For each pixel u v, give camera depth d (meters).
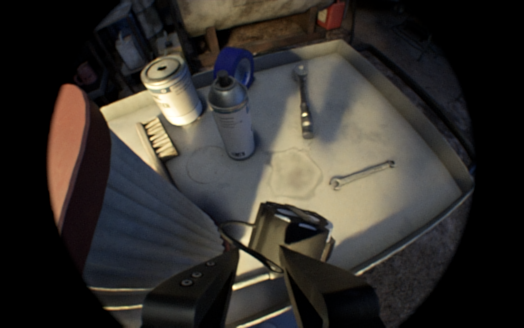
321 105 0.477
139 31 1.637
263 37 2.157
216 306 0.090
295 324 0.858
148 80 0.345
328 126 0.444
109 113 0.471
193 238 0.189
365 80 0.523
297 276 0.088
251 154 0.408
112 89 1.840
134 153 0.148
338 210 0.347
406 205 0.344
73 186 0.062
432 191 0.354
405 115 0.444
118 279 0.089
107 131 0.097
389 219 0.334
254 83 0.528
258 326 0.849
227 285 0.102
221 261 0.098
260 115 0.469
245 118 0.306
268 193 0.369
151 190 0.137
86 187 0.069
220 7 1.410
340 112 0.464
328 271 0.078
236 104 0.272
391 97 0.466
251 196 0.368
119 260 0.089
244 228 0.339
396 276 0.942
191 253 0.180
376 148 0.409
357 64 0.535
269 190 0.372
